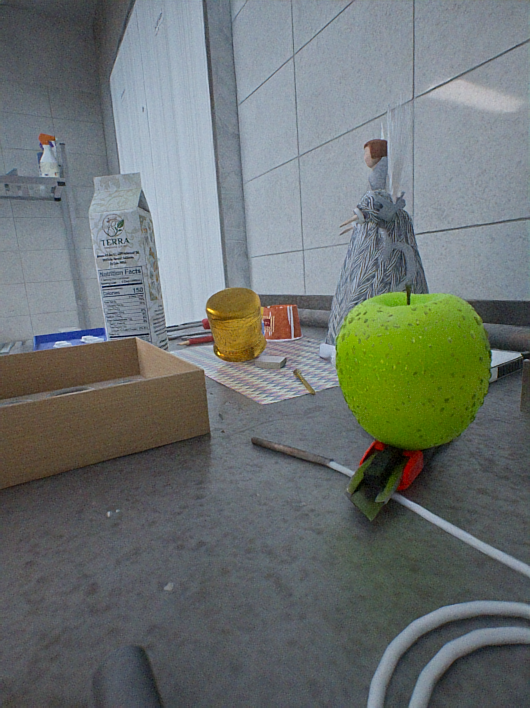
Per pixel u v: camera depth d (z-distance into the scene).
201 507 0.199
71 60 2.446
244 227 1.101
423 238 0.614
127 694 0.095
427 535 0.166
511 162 0.488
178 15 1.136
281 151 0.905
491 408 0.302
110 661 0.105
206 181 1.136
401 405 0.184
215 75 1.005
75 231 2.155
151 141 1.528
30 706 0.109
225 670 0.115
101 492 0.219
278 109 0.890
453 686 0.107
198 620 0.132
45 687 0.114
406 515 0.181
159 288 0.576
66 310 2.604
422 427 0.188
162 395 0.271
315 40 0.755
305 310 0.823
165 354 0.362
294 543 0.167
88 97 2.508
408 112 0.604
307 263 0.884
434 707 0.102
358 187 0.717
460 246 0.563
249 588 0.145
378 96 0.647
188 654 0.121
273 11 0.854
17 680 0.117
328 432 0.280
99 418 0.251
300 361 0.501
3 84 2.285
